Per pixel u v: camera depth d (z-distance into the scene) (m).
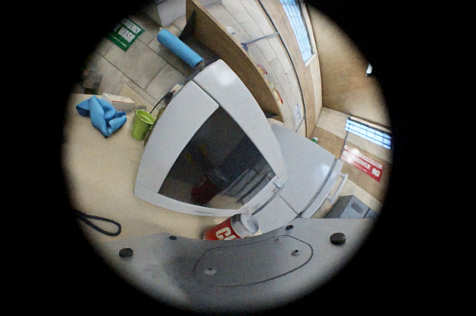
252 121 0.118
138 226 0.057
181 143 0.093
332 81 0.639
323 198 0.188
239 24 0.193
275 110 0.472
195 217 0.182
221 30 0.132
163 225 0.098
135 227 0.052
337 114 0.971
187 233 0.120
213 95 0.083
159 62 0.215
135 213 0.070
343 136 0.784
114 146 0.100
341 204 0.384
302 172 0.338
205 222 0.187
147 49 0.134
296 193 0.308
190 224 0.150
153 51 0.160
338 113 0.946
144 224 0.069
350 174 0.493
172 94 0.305
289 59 0.447
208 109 0.089
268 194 0.305
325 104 1.257
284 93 0.638
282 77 0.542
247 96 0.098
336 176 0.178
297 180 0.339
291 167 0.399
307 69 0.589
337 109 0.953
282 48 0.364
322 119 1.346
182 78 0.332
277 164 0.208
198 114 0.087
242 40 0.283
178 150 0.095
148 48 0.134
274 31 0.243
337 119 0.963
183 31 0.129
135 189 0.082
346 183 0.510
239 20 0.170
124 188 0.081
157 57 0.192
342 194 0.501
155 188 0.100
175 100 0.070
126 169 0.110
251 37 0.274
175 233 0.101
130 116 0.216
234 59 0.289
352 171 0.473
